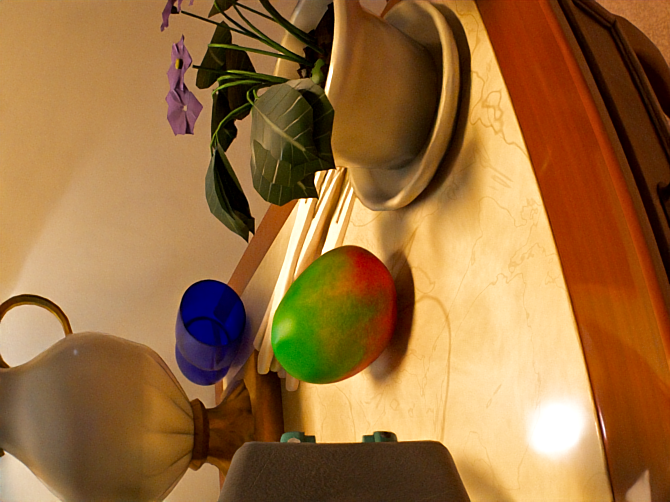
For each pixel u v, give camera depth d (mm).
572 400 239
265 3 318
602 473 216
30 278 724
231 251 925
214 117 388
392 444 75
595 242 240
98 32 980
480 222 317
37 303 520
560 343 251
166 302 827
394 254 396
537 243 274
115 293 789
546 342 260
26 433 427
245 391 560
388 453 73
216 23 342
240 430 537
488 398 291
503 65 312
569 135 261
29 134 816
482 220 315
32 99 845
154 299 819
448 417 320
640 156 285
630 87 349
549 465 245
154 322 803
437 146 335
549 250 266
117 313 777
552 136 272
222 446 541
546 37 280
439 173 358
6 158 776
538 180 279
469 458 297
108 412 443
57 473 426
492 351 294
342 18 309
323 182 476
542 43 283
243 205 329
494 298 298
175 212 903
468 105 338
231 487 63
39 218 770
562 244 259
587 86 256
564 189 261
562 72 268
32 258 738
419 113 350
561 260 259
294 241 491
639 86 356
